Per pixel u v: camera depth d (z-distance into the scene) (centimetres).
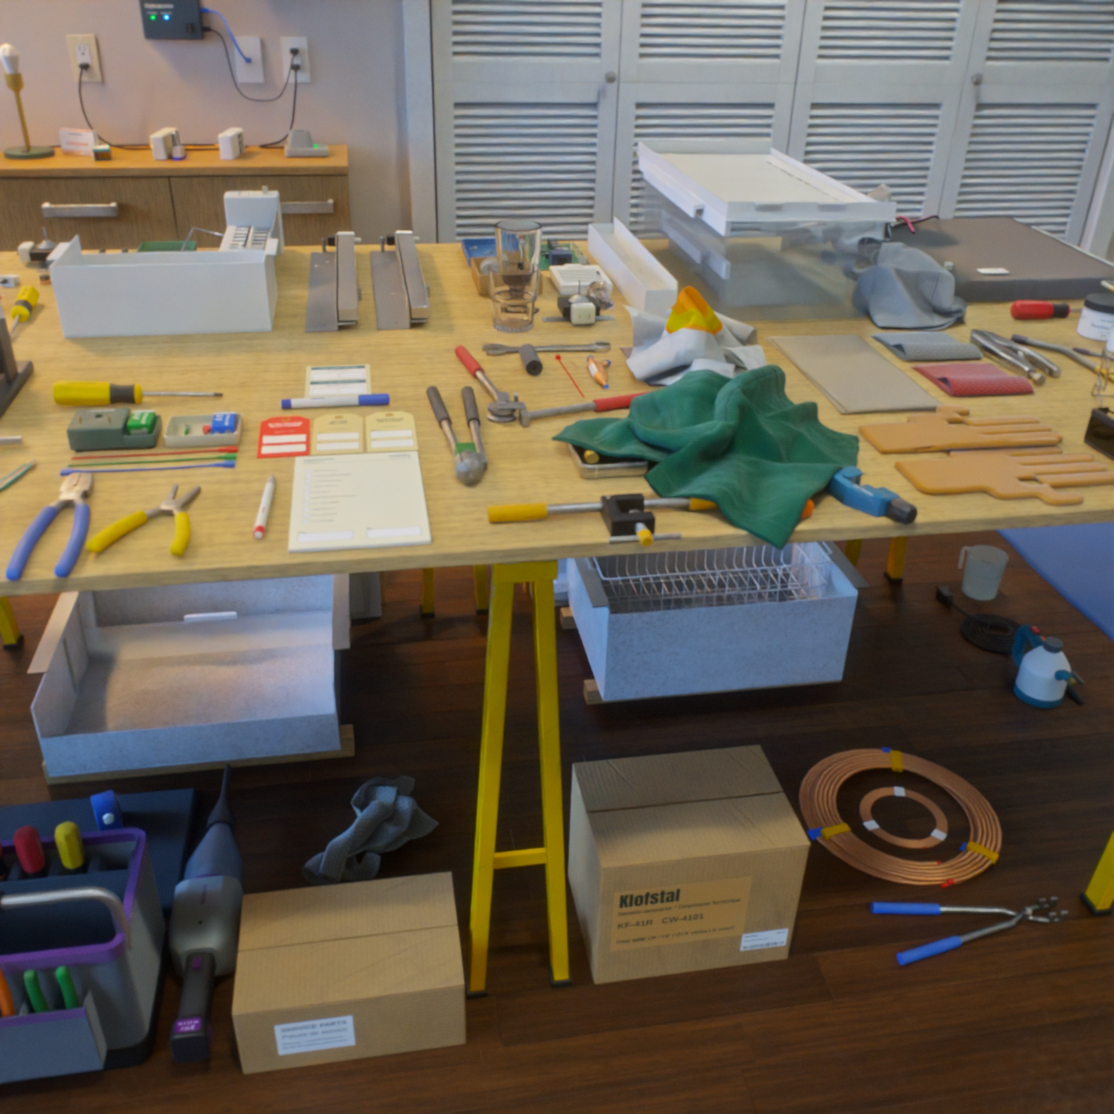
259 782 192.8
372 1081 143.3
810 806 190.0
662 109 321.6
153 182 275.1
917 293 176.3
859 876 176.8
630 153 325.2
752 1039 150.1
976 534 280.4
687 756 165.6
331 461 123.1
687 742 205.2
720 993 156.5
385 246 209.2
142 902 145.6
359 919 151.1
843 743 206.0
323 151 287.6
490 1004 154.0
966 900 172.8
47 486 117.1
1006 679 225.2
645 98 318.1
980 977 160.0
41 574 101.3
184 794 185.7
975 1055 148.7
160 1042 147.5
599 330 167.8
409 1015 143.4
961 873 176.0
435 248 208.7
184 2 280.4
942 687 222.3
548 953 161.9
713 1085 143.9
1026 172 350.1
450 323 169.0
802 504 112.6
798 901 156.0
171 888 167.5
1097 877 170.0
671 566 241.2
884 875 176.3
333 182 282.5
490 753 132.7
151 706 202.1
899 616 245.4
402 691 216.8
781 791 159.5
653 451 123.8
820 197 176.9
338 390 142.9
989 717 214.0
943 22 322.9
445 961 145.3
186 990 144.7
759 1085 144.1
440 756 200.0
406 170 313.8
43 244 190.6
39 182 270.6
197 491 116.2
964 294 184.2
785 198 175.1
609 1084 143.7
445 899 154.6
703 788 159.5
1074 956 163.7
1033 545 275.6
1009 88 335.2
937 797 193.6
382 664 224.6
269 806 187.6
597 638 210.8
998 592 255.5
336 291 170.1
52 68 285.7
